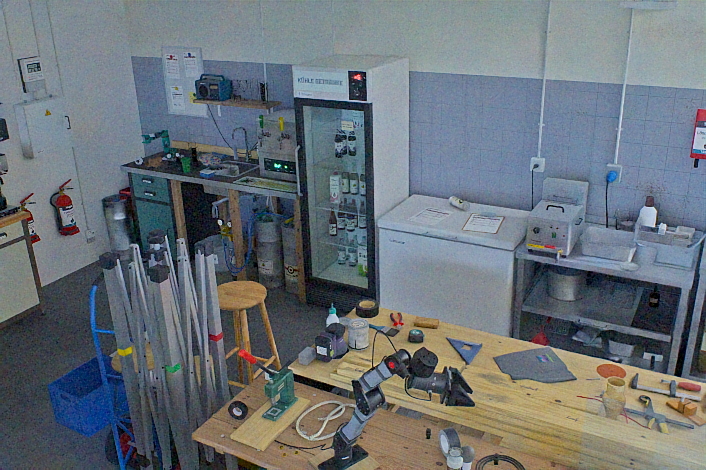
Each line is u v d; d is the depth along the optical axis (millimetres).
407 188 5179
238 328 4142
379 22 4898
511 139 4716
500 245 4262
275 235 5490
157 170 5649
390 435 2685
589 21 4205
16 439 3915
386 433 2697
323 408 2859
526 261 4581
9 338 4989
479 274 4412
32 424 4041
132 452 3709
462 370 3036
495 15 4477
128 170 5775
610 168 4398
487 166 4873
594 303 4313
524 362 3074
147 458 3048
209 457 3047
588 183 4277
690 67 4016
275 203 5867
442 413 2758
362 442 2651
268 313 5236
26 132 5296
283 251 5475
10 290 5003
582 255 4128
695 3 3888
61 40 5548
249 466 3617
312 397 2933
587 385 2900
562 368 3009
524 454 2558
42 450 3820
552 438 2552
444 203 4906
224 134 5979
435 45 4752
